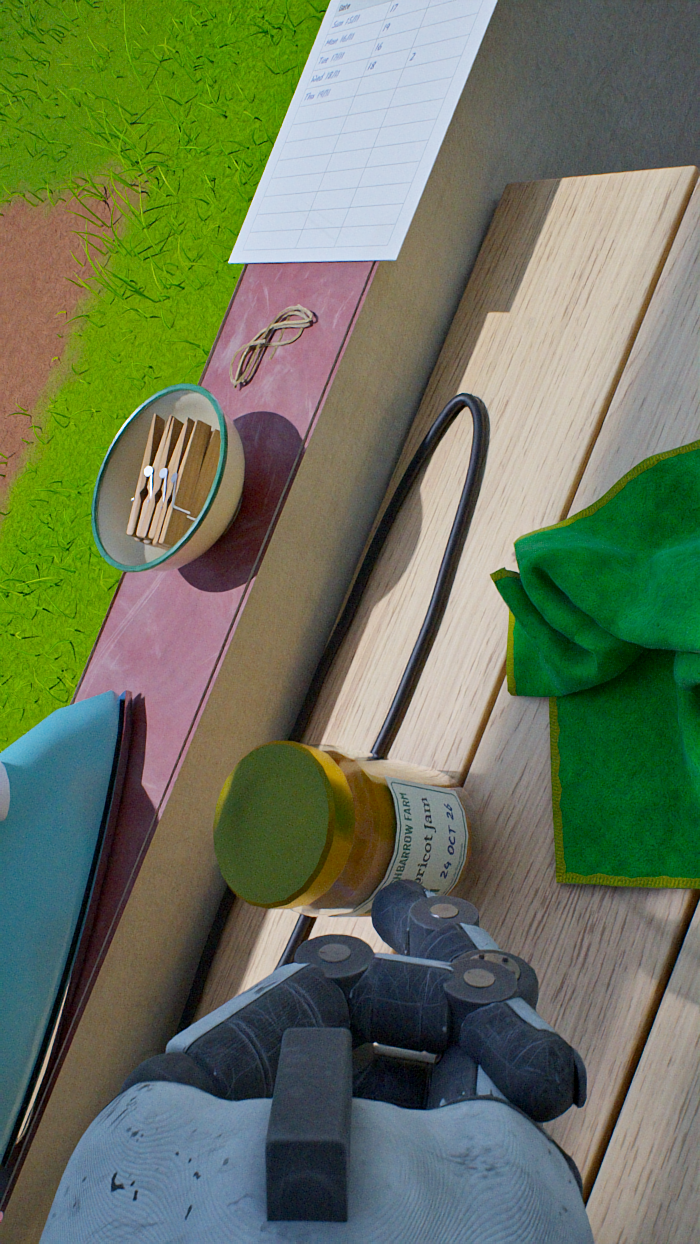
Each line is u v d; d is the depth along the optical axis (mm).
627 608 384
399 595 500
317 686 513
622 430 439
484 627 459
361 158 510
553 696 419
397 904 313
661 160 661
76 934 478
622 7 579
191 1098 187
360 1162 165
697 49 656
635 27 595
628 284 459
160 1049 527
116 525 519
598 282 471
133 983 497
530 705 431
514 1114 189
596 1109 365
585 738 405
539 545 419
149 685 509
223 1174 165
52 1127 482
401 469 524
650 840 376
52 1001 470
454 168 508
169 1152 175
